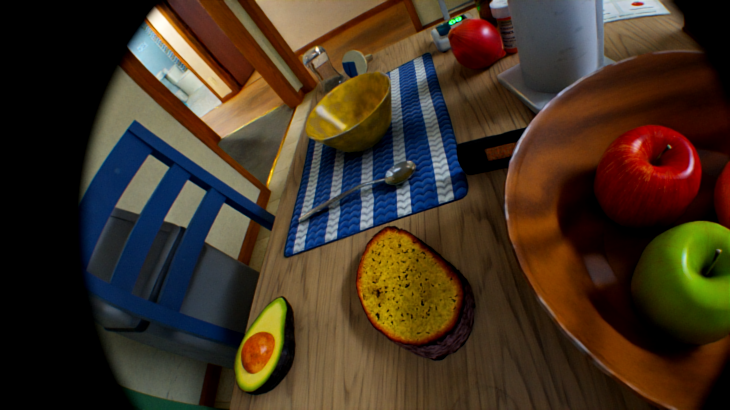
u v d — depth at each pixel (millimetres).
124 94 1187
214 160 1661
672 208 183
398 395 244
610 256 228
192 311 886
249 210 852
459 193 334
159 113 1375
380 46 2671
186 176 712
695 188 176
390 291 282
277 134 2538
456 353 244
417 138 419
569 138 243
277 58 2489
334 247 372
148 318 547
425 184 363
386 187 390
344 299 322
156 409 508
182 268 653
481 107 402
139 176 1221
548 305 156
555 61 308
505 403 210
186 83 6009
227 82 3879
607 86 236
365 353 278
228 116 3595
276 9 3209
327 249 376
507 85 390
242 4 2082
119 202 1108
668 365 146
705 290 137
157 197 639
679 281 146
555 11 264
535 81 345
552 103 235
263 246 1730
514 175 216
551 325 226
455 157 367
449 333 237
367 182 383
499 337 237
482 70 450
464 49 407
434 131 411
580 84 235
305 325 325
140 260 573
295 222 429
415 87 498
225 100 4095
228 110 3763
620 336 165
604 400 185
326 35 3509
